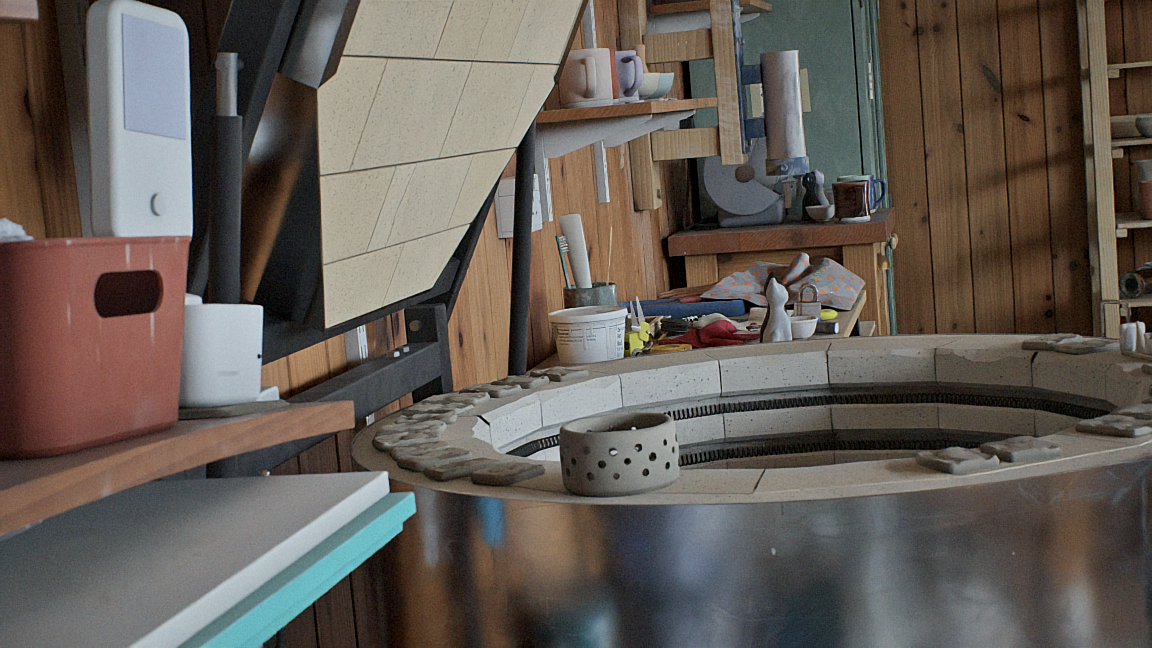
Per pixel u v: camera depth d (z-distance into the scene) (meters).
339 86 1.331
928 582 1.229
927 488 1.230
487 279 2.591
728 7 3.628
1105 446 1.310
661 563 1.255
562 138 2.899
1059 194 5.110
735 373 1.918
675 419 1.919
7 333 0.851
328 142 1.358
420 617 1.415
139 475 0.883
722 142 3.667
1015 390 1.828
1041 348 1.792
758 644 1.242
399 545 1.429
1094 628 1.261
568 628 1.297
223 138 1.235
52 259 0.851
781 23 4.383
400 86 1.474
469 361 2.475
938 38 5.123
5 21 0.866
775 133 3.650
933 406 1.876
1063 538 1.246
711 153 3.685
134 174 1.104
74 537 0.916
